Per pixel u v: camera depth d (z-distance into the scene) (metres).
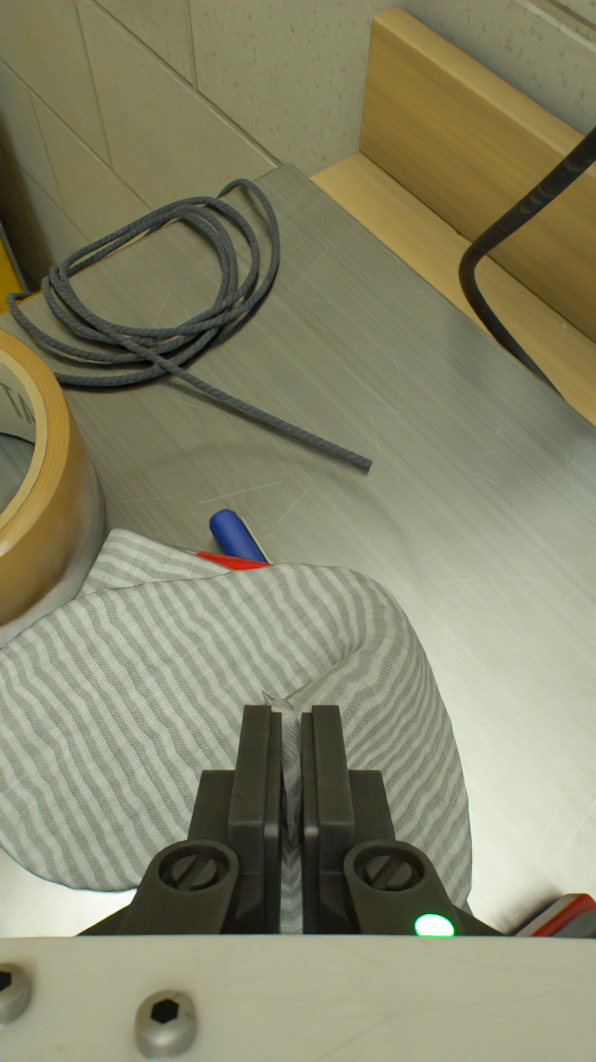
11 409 0.243
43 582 0.211
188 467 0.257
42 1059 0.055
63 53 0.799
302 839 0.125
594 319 0.393
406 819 0.177
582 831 0.207
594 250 0.368
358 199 0.449
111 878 0.192
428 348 0.282
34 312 0.286
